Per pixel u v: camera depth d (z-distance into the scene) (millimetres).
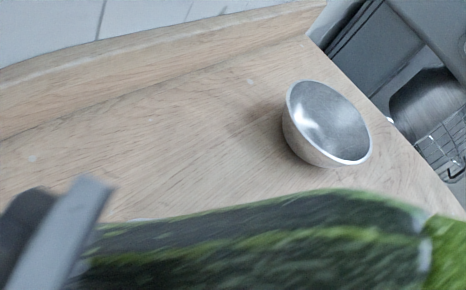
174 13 447
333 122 622
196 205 425
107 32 386
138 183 406
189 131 487
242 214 56
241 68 629
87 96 410
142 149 435
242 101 578
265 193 488
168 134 467
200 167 461
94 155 400
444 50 862
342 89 758
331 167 537
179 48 471
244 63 642
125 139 431
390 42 983
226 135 516
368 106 769
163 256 57
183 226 62
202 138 491
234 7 544
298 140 512
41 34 317
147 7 400
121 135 432
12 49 301
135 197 394
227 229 54
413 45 947
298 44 780
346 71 1104
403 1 883
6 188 331
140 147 435
